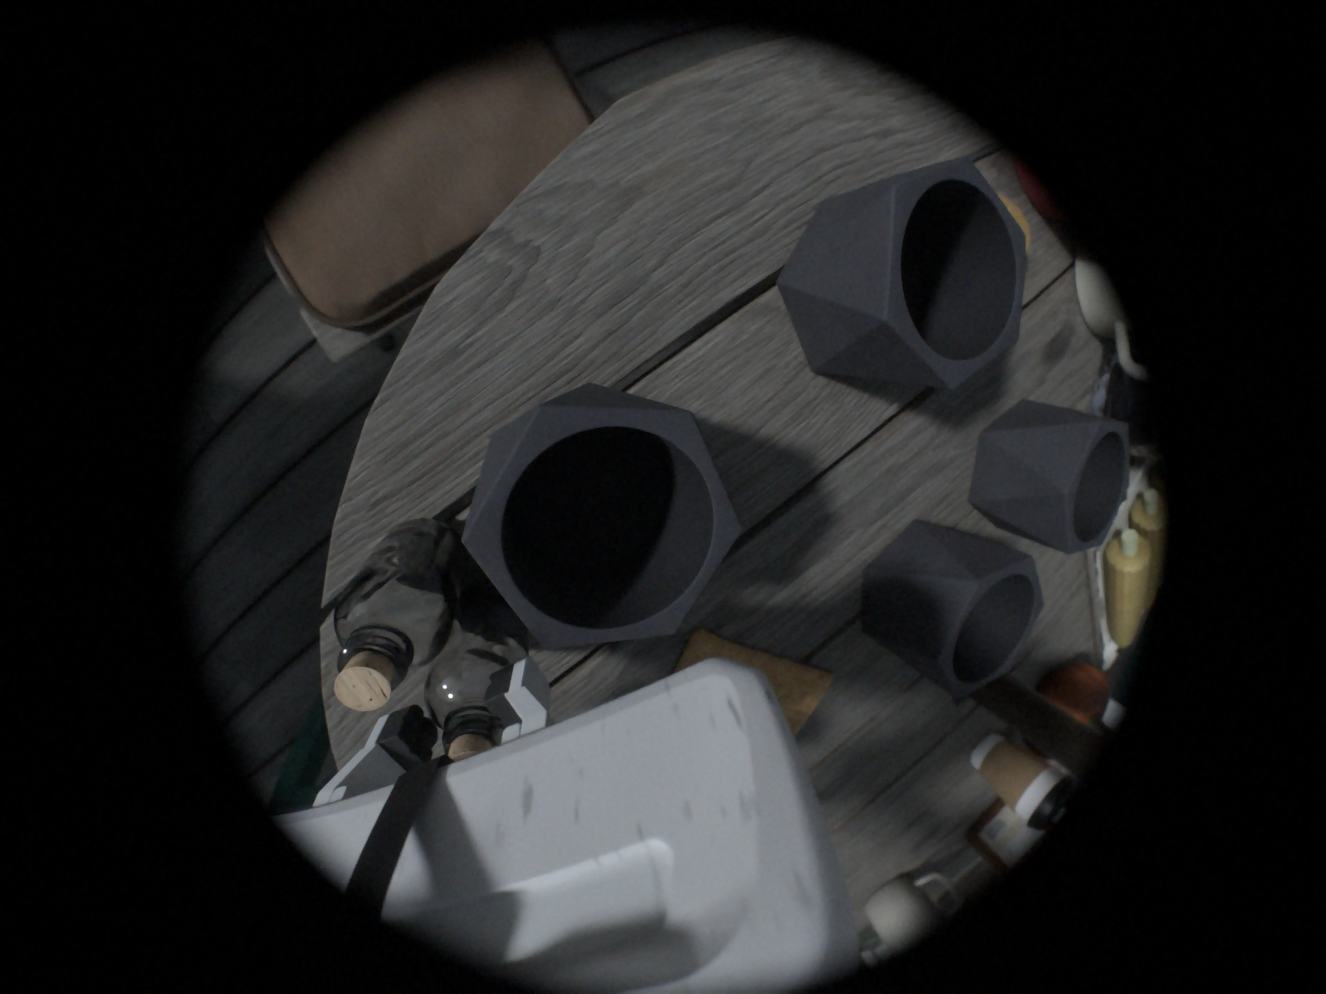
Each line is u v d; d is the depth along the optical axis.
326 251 0.310
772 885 0.052
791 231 0.210
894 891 0.454
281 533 0.783
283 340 0.695
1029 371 0.290
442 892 0.071
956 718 0.391
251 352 0.680
